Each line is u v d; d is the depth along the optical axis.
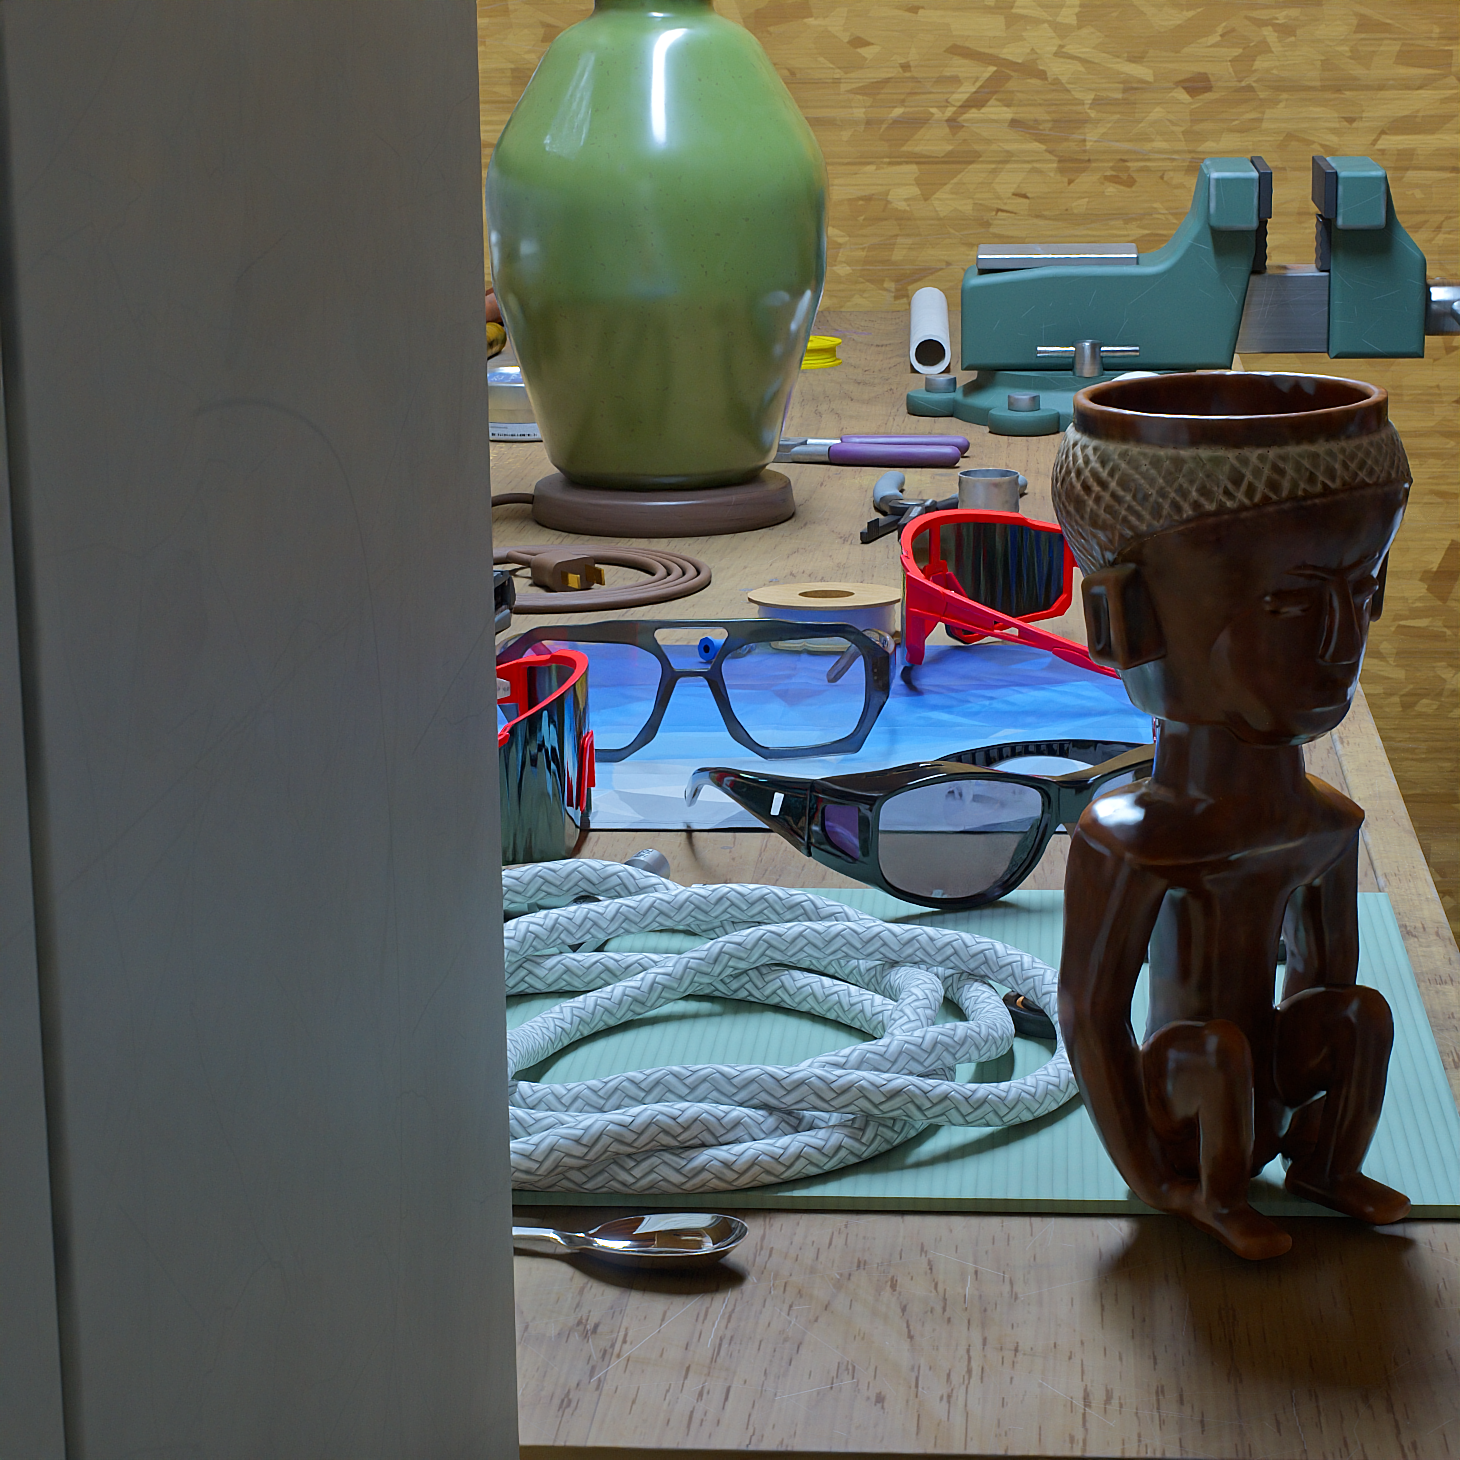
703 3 1.879
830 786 1.188
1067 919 0.913
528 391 1.921
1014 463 2.105
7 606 0.383
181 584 0.460
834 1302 0.885
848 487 2.033
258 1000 0.506
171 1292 0.456
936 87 2.811
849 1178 0.955
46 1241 0.399
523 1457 0.808
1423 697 2.884
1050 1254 0.913
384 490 0.600
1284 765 0.906
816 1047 1.061
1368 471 0.873
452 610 0.668
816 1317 0.876
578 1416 0.822
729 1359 0.852
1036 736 1.445
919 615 1.515
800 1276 0.901
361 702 0.580
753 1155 0.944
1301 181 2.805
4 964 0.383
